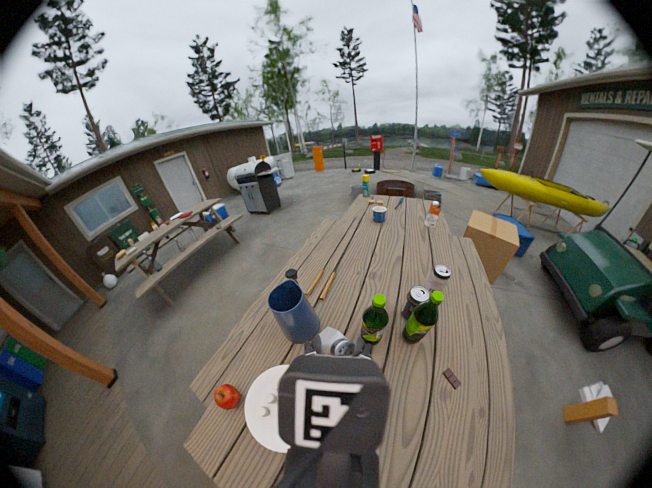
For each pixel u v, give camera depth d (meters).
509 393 0.367
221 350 0.747
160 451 0.461
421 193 3.256
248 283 1.761
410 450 0.213
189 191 4.286
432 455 0.191
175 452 0.490
